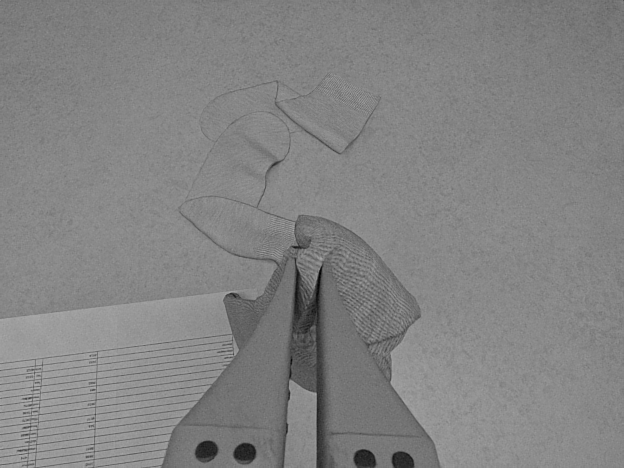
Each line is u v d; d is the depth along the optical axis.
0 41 0.581
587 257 0.497
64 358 0.442
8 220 0.493
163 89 0.561
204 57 0.581
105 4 0.609
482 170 0.533
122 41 0.587
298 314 0.154
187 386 0.436
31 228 0.490
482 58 0.594
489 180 0.528
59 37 0.586
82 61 0.573
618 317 0.474
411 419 0.099
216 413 0.097
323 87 0.566
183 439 0.091
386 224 0.504
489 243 0.500
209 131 0.538
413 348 0.456
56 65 0.570
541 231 0.507
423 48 0.597
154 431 0.421
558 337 0.464
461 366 0.451
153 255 0.483
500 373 0.450
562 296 0.480
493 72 0.587
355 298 0.175
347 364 0.113
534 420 0.435
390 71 0.582
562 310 0.475
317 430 0.115
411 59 0.590
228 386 0.104
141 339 0.451
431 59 0.591
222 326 0.458
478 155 0.540
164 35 0.592
